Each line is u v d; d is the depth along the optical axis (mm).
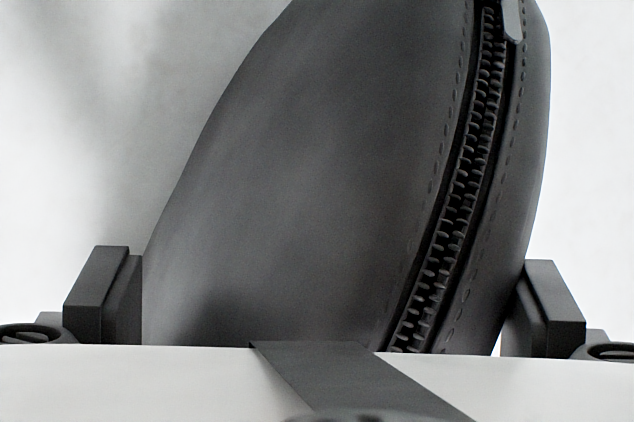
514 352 255
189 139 319
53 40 311
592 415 172
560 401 177
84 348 202
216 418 166
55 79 312
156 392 176
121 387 178
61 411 170
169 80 316
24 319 319
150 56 314
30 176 314
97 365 190
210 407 169
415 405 150
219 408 169
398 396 156
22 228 316
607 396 180
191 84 317
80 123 314
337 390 160
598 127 334
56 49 311
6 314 318
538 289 250
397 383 165
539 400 176
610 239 339
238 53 318
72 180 316
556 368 194
